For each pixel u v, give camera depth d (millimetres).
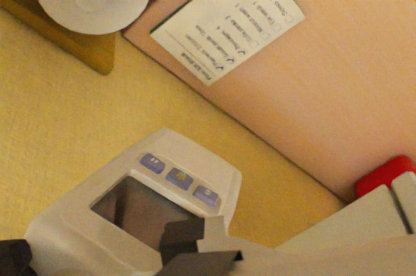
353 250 59
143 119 469
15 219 283
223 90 603
